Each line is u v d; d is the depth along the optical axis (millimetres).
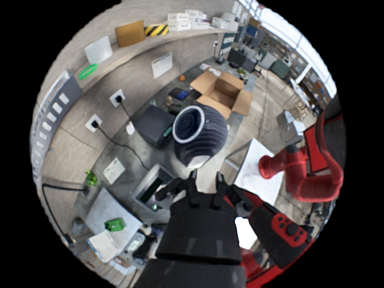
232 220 75
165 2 179
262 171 672
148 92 728
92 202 465
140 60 458
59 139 246
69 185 367
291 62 2378
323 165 205
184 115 388
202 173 624
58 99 80
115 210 437
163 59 599
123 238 378
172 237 59
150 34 264
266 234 126
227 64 1136
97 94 365
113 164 581
